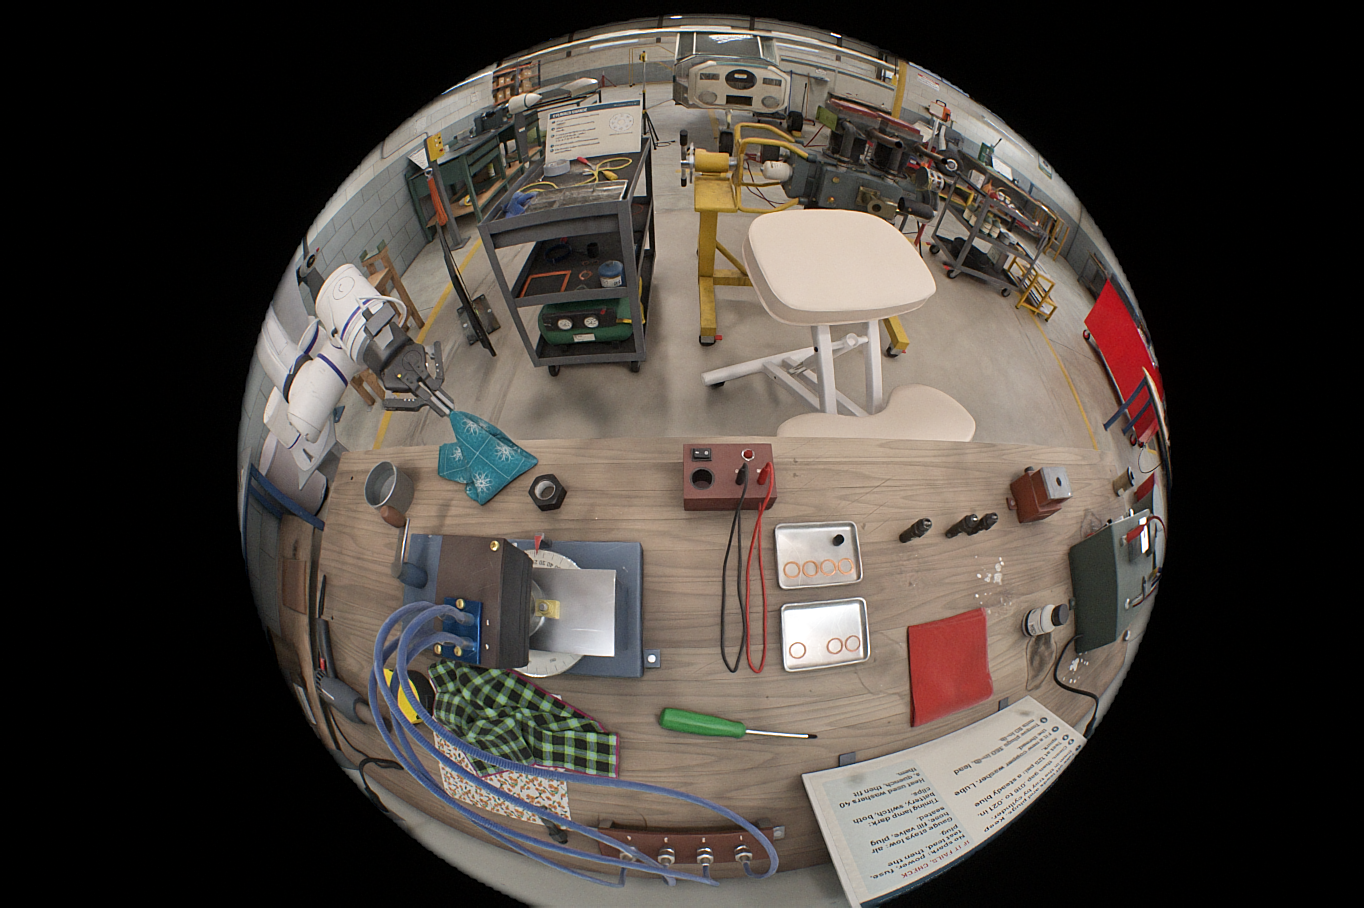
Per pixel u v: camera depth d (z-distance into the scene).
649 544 0.523
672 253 2.195
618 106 1.065
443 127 1.685
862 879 0.169
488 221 0.958
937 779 0.307
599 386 1.728
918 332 2.005
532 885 0.197
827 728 0.422
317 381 0.361
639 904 0.213
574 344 1.655
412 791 0.305
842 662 0.454
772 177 1.260
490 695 0.406
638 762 0.397
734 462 0.523
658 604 0.490
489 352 1.819
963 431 0.996
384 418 1.637
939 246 2.317
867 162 1.209
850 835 0.255
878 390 1.204
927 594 0.500
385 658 0.163
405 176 1.635
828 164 1.155
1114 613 0.331
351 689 0.343
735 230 2.353
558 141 1.149
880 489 0.569
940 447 0.608
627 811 0.362
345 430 1.602
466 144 1.880
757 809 0.369
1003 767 0.266
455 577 0.276
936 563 0.521
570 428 1.631
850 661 0.450
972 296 2.281
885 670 0.455
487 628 0.261
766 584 0.506
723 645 0.467
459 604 0.260
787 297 0.860
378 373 0.385
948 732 0.405
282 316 0.359
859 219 0.946
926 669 0.445
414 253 2.322
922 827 0.227
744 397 1.726
